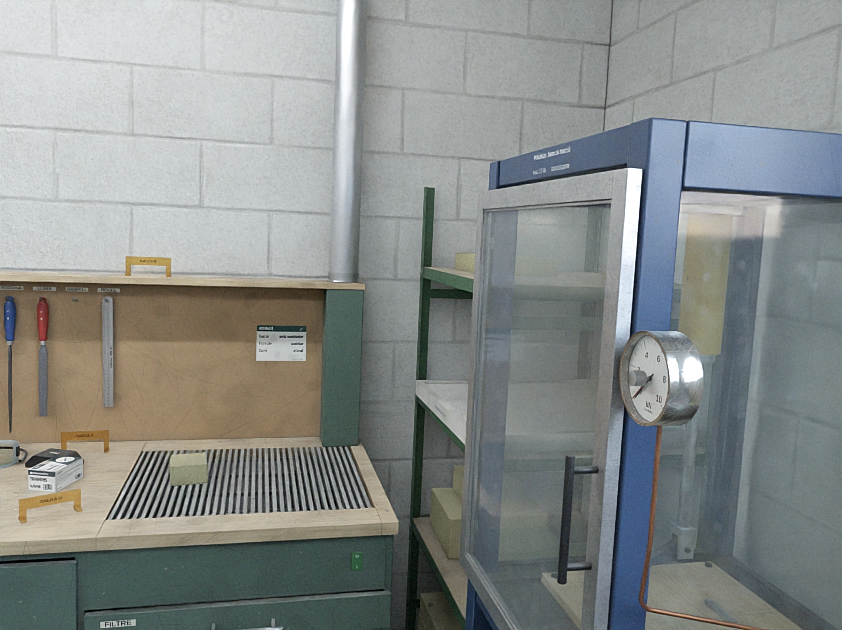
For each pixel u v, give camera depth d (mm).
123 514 1588
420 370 2272
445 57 2214
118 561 1498
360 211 2103
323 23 2121
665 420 764
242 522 1556
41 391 1998
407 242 2256
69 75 1986
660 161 833
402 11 2168
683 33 1921
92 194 2035
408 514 2366
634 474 875
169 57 2038
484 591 1319
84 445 2040
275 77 2112
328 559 1600
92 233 2048
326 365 2095
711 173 849
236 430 2164
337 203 2068
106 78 2008
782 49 1555
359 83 2036
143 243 2081
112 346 2039
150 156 2058
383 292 2258
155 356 2086
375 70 2171
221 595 1555
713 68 1793
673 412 755
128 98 2027
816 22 1459
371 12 2148
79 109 2002
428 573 2410
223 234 2129
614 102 2293
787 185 875
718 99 1768
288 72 2115
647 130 830
